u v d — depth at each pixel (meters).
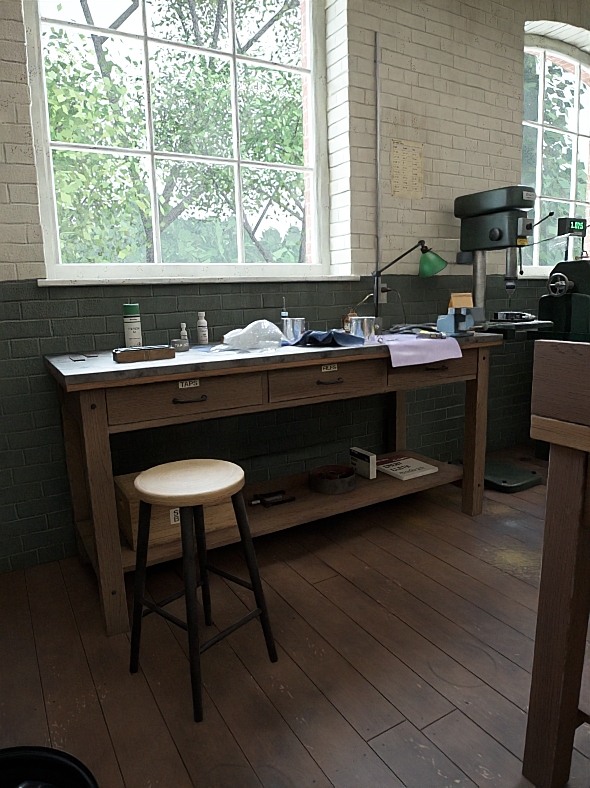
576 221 3.150
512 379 3.641
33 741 1.311
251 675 1.547
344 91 2.672
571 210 4.097
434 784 1.169
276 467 2.767
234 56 2.550
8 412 2.086
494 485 2.914
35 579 2.110
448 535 2.405
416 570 2.111
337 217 2.865
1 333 2.032
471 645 1.645
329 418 2.894
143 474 1.485
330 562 2.198
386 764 1.229
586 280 3.019
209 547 1.960
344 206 2.806
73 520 2.243
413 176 2.938
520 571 2.071
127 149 2.370
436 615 1.809
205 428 2.531
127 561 1.842
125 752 1.278
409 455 2.952
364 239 2.836
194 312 2.418
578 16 3.467
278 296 2.624
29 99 1.957
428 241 3.068
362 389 2.138
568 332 3.090
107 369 1.595
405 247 2.987
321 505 2.291
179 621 1.398
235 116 2.602
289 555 2.268
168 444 2.448
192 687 1.363
